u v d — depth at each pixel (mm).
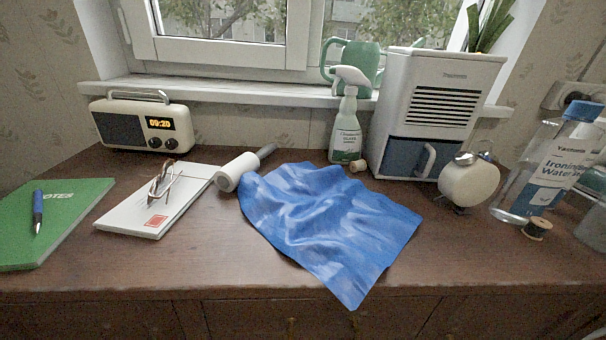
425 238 402
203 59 658
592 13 568
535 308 412
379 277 328
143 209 396
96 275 301
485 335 459
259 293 310
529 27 586
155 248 344
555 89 646
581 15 569
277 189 494
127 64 673
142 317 354
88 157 558
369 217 420
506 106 681
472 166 420
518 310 412
